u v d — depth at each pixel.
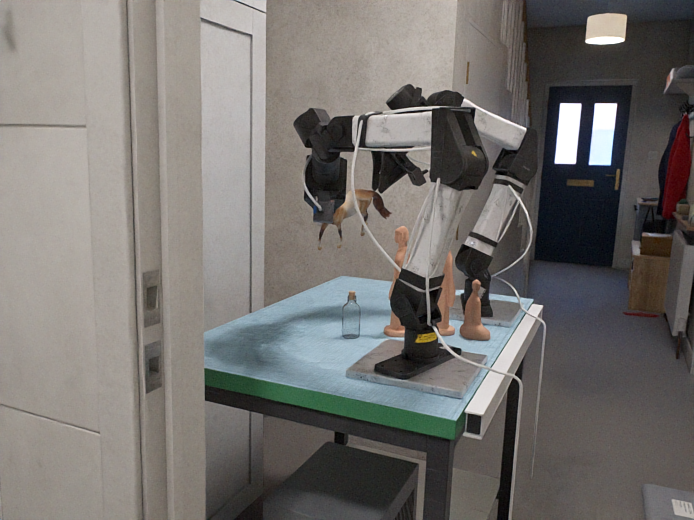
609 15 4.880
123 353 0.757
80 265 0.785
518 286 4.680
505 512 1.813
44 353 0.839
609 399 3.072
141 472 0.796
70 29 0.732
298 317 1.463
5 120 0.801
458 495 1.745
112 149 0.715
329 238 2.699
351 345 1.265
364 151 2.568
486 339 1.320
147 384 0.776
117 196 0.722
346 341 1.290
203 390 0.898
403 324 1.099
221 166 1.647
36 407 0.864
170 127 0.749
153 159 0.745
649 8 5.729
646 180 6.503
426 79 2.413
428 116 1.025
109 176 0.723
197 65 0.802
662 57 6.271
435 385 1.022
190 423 0.868
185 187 0.805
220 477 1.800
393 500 1.285
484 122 1.455
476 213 3.025
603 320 4.576
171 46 0.736
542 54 6.739
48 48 0.751
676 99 5.367
